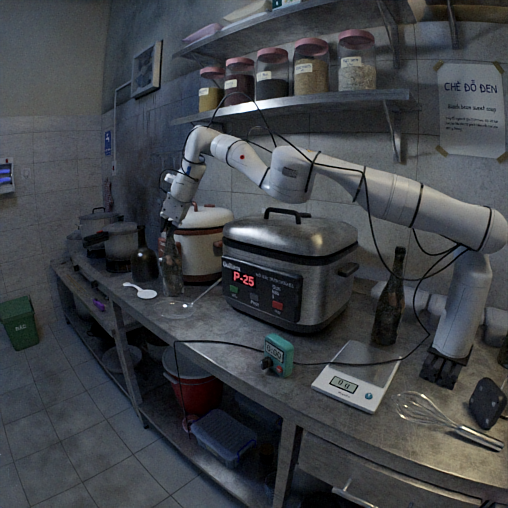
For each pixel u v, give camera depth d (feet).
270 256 2.312
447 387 1.592
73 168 6.900
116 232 4.694
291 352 1.814
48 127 6.017
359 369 1.795
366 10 2.092
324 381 1.746
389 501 1.186
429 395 1.569
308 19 2.456
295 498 2.562
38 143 5.917
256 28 2.743
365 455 1.301
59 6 4.933
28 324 5.684
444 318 1.777
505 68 1.713
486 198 2.196
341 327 2.509
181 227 3.172
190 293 3.174
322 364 2.002
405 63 2.373
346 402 1.581
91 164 7.305
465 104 2.100
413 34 2.206
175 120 3.635
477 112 2.044
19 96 5.108
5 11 3.807
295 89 2.634
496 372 1.640
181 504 2.871
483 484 0.841
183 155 2.531
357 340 2.293
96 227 5.432
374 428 1.377
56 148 6.362
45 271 6.759
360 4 2.002
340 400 1.608
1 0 3.549
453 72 2.076
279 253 2.267
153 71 4.871
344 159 3.111
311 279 2.175
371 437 1.316
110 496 2.765
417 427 1.328
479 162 2.168
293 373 1.911
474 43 1.831
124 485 3.006
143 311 2.711
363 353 1.971
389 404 1.549
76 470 3.027
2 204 5.479
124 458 3.483
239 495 2.609
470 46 1.870
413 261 2.830
